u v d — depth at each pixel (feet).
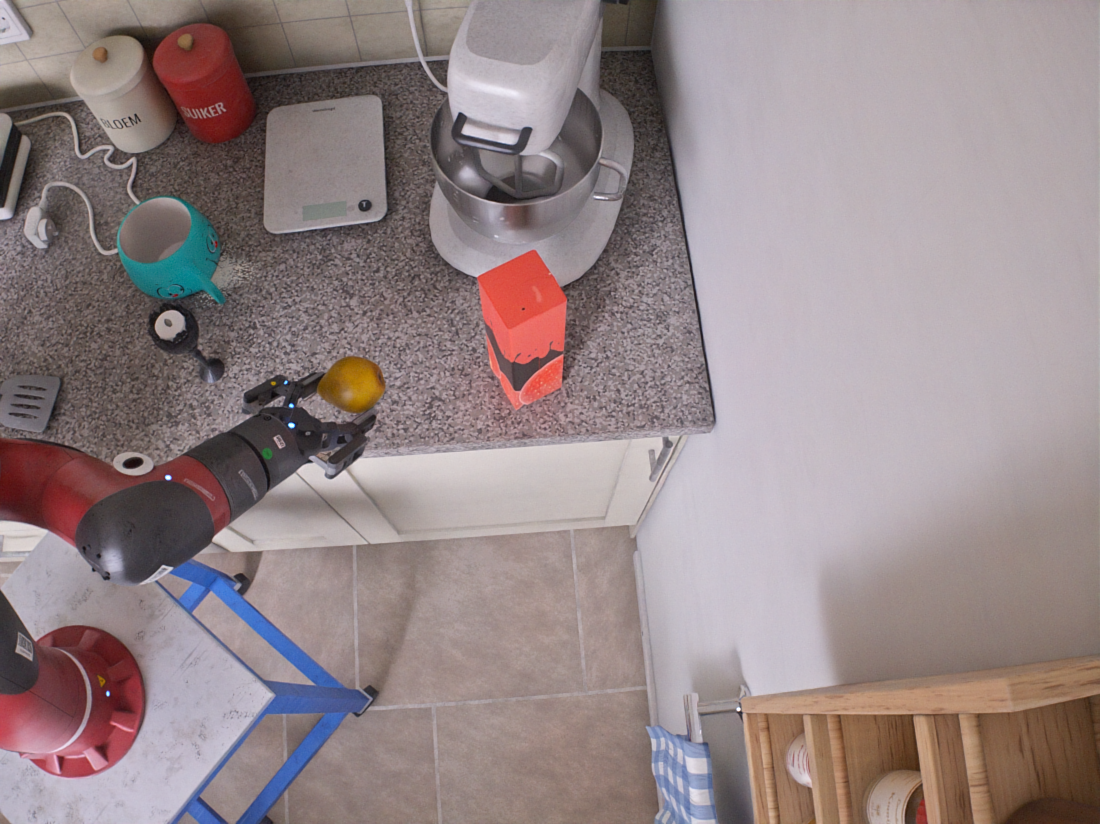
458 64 2.554
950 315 1.443
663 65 3.830
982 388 1.351
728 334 3.072
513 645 5.885
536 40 2.567
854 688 1.433
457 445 3.291
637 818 5.479
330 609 5.942
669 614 4.858
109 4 3.361
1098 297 1.023
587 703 5.752
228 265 3.549
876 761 1.497
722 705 3.072
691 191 3.491
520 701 5.748
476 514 5.139
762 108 2.423
